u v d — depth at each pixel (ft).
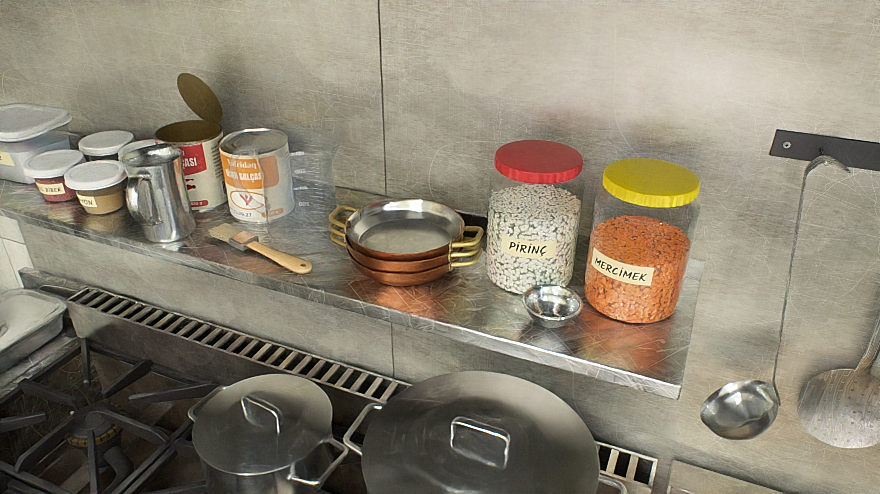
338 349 4.101
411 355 3.870
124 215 3.411
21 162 3.627
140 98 3.775
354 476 4.216
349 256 2.898
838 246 2.627
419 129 3.141
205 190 3.403
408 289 2.844
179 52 3.505
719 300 2.937
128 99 3.817
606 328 2.615
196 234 3.245
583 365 2.460
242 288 4.195
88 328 4.648
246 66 3.373
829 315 2.771
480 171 3.115
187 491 3.539
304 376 3.948
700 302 2.978
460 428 2.907
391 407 3.073
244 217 3.330
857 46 2.292
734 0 2.375
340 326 3.997
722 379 3.118
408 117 3.134
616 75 2.661
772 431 3.141
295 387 3.693
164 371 4.434
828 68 2.357
